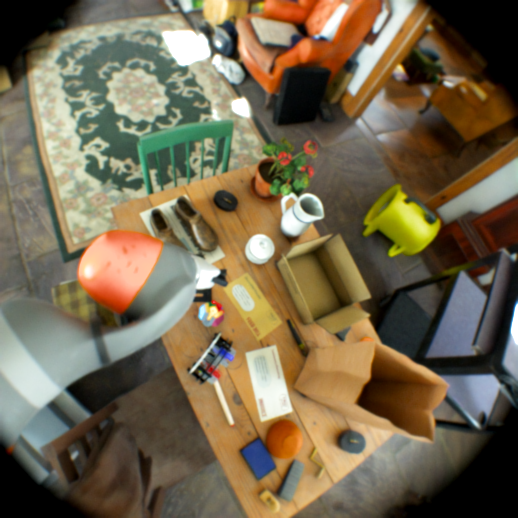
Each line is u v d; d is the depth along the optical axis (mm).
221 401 810
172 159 1101
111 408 926
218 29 2323
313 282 1034
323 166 2286
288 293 999
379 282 2015
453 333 1215
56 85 1947
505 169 1605
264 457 781
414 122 2900
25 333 269
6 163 1653
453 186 1981
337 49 2012
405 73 3208
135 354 1472
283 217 1022
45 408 1075
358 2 1617
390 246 2161
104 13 2411
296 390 885
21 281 1446
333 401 698
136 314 378
